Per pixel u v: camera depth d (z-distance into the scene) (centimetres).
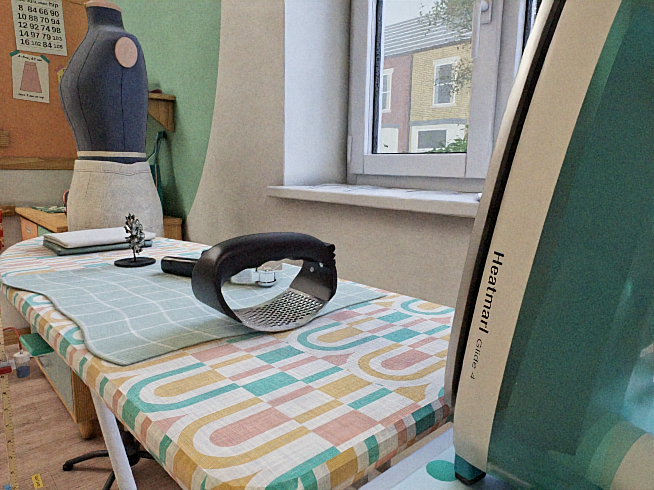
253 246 45.2
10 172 224.7
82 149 138.0
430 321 50.9
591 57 20.2
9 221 227.2
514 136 22.5
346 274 123.8
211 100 168.4
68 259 79.8
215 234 176.1
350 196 113.4
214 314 51.3
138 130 138.5
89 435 183.6
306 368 38.6
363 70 143.4
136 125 137.3
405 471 28.5
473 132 117.8
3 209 223.4
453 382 25.5
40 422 194.5
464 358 24.7
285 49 134.7
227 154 163.7
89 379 38.6
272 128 142.2
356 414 31.6
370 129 147.4
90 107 130.0
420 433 32.6
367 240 116.8
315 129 145.8
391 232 110.6
